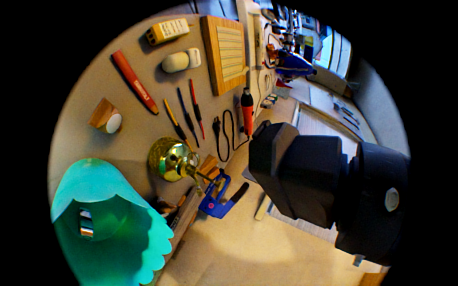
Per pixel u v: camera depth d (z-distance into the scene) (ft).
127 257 0.374
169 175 0.579
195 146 0.955
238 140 1.819
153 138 0.550
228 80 0.758
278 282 1.142
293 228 1.482
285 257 1.311
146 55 0.185
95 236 0.269
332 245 1.210
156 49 0.195
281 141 0.222
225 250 1.463
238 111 1.340
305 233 1.415
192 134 0.847
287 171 0.220
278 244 1.416
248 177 0.488
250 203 1.726
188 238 1.572
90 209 0.249
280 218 1.718
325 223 0.199
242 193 1.452
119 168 0.410
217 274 1.304
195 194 1.125
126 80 0.208
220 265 1.367
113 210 0.414
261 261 1.339
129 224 0.507
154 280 0.921
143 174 0.585
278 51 0.888
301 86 3.815
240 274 1.281
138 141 0.465
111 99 0.203
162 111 0.509
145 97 0.349
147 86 0.331
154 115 0.477
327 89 4.247
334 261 1.057
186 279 1.269
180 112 0.630
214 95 0.805
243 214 1.667
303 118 2.746
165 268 1.346
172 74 0.399
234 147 1.800
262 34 0.511
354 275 0.662
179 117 0.646
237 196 1.444
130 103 0.309
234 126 1.452
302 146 0.223
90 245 0.197
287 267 1.233
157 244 0.477
